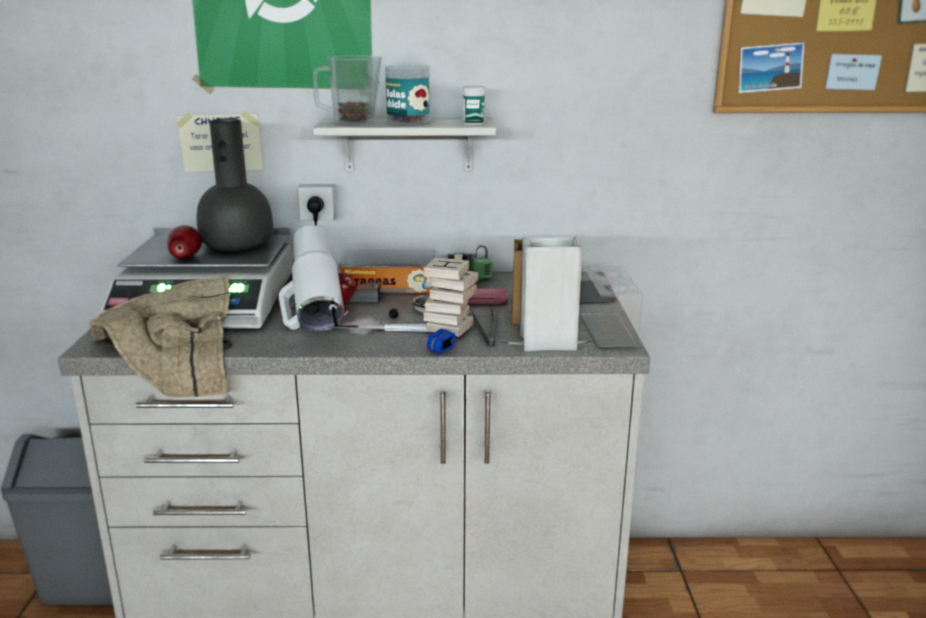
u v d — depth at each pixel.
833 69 1.963
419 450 1.767
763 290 2.178
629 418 1.741
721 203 2.093
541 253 1.609
